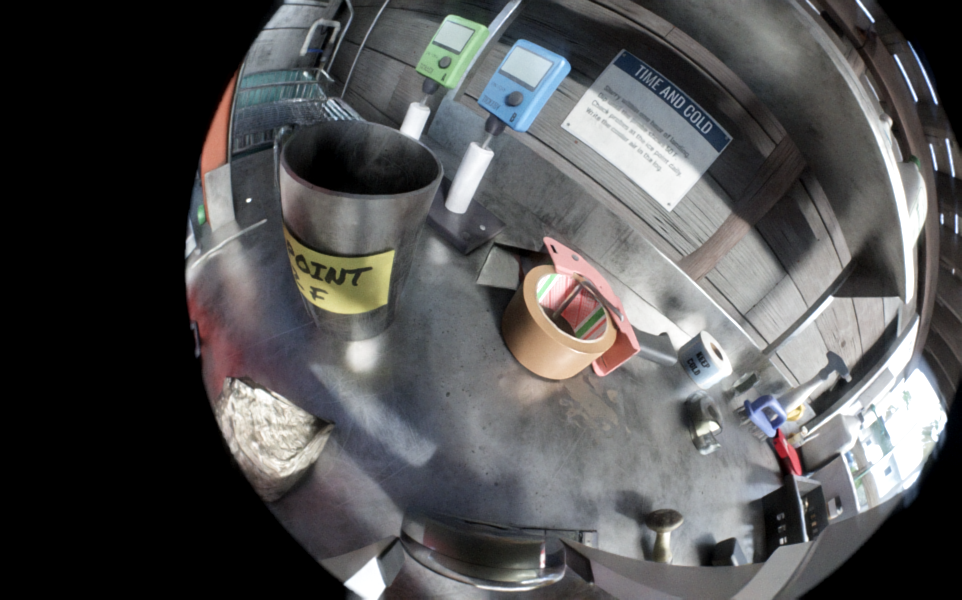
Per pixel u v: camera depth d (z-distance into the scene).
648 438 0.199
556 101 0.427
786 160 0.363
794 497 0.128
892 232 0.141
